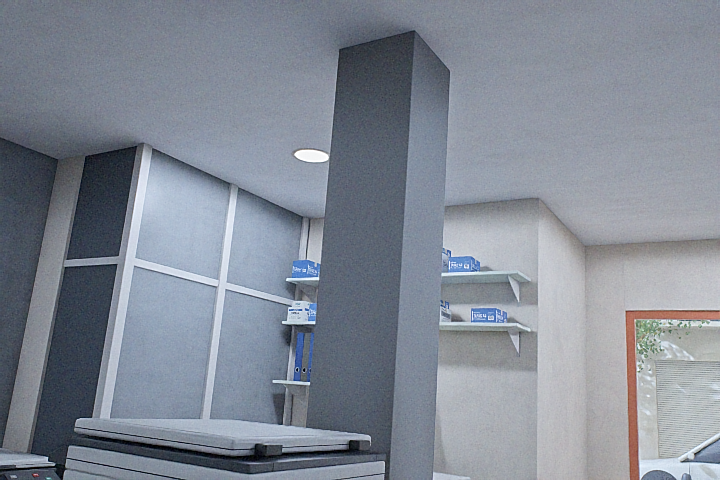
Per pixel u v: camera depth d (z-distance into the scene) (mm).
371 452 1821
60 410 3397
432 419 2194
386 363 2009
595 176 3552
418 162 2226
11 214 3669
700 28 2138
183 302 3748
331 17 2234
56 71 2792
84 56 2641
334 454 1680
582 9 2084
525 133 3062
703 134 2929
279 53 2501
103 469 1549
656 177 3498
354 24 2266
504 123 2971
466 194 4026
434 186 2330
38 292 3719
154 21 2343
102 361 3291
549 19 2151
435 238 2309
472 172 3634
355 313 2112
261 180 4056
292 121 3127
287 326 4579
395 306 2042
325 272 2214
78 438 1622
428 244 2254
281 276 4555
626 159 3283
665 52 2294
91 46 2556
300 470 1483
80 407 3322
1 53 2668
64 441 3322
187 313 3770
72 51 2607
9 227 3654
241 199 4240
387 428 1954
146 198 3562
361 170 2241
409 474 2025
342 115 2345
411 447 2048
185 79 2775
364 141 2265
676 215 4127
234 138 3398
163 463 1456
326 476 1567
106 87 2910
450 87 2669
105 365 3272
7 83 2946
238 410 4091
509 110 2836
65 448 1667
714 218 4130
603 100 2681
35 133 3543
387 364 2006
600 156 3269
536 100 2725
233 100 2945
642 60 2357
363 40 2364
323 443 1651
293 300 4639
